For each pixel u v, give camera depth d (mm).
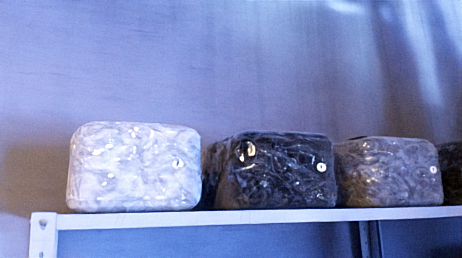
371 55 1547
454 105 1631
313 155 875
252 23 1398
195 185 784
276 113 1335
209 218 728
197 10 1336
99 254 1042
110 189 716
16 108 1066
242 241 1180
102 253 1045
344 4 1569
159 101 1207
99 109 1140
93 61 1171
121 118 1154
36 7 1155
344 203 988
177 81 1244
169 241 1110
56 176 1056
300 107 1374
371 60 1540
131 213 684
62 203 1044
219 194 907
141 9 1267
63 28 1166
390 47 1593
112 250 1055
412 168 966
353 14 1571
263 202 814
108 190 715
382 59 1561
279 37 1421
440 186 985
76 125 1108
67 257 1015
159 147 766
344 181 998
